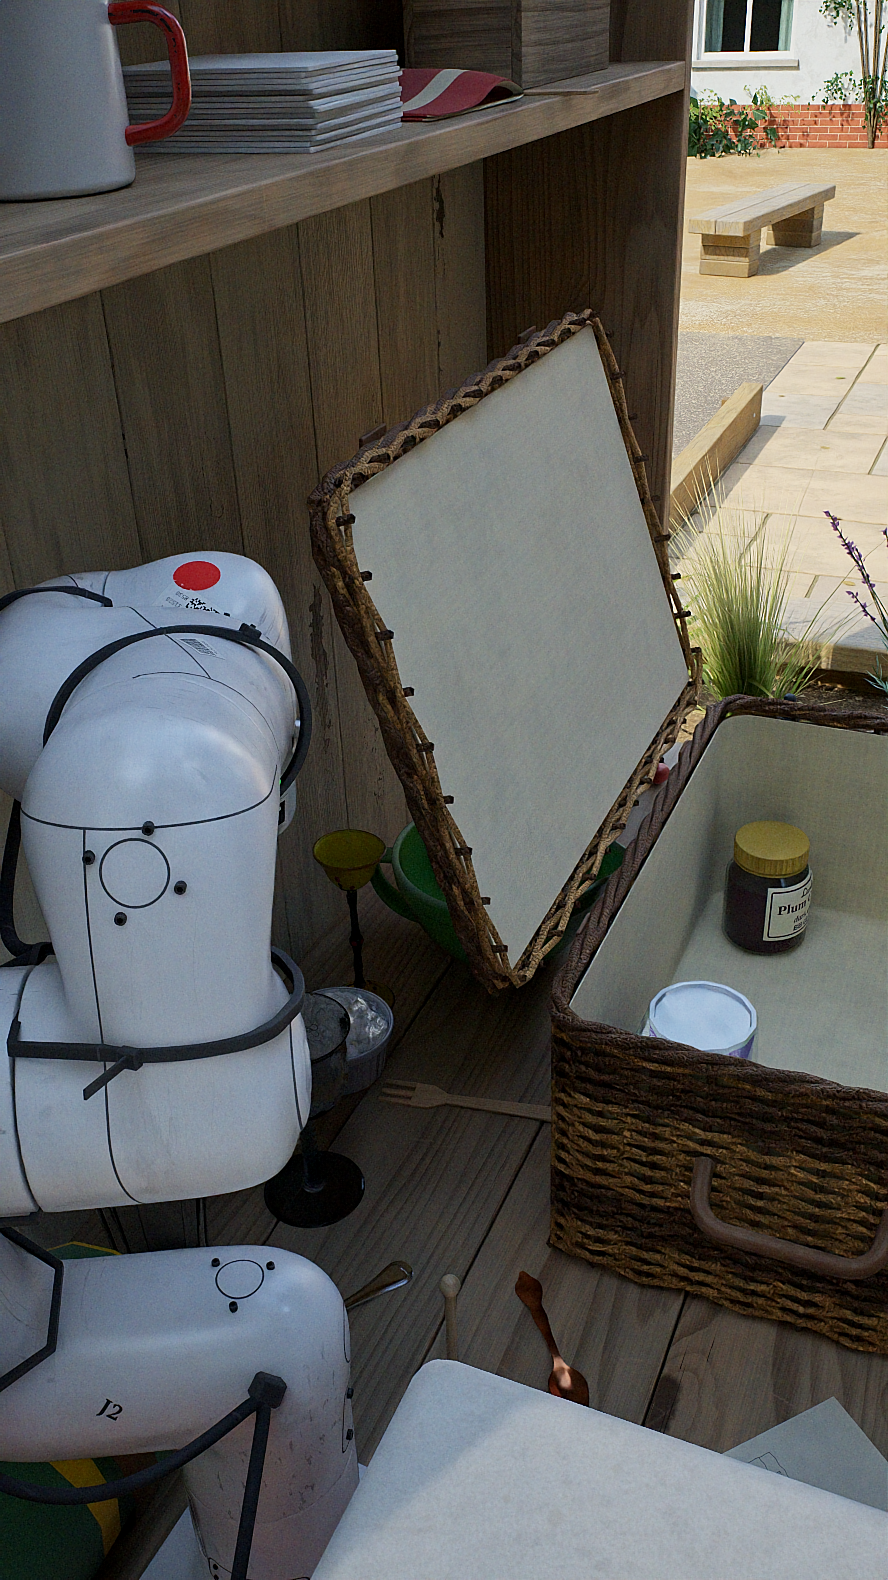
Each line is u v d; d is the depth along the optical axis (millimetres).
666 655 1126
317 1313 575
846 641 2017
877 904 1205
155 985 402
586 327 1046
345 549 729
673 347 1296
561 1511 451
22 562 787
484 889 821
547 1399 489
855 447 6339
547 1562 437
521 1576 434
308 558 1101
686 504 5570
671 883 1080
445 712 801
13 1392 546
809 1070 1058
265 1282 574
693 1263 871
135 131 593
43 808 401
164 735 401
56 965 450
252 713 461
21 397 762
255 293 961
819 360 7688
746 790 1201
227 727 424
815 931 1207
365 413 1147
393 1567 438
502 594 880
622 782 1020
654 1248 896
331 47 996
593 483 1028
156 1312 565
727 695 1897
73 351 795
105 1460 708
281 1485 587
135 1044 407
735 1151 817
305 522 1085
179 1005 405
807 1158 794
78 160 576
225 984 409
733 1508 450
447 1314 795
